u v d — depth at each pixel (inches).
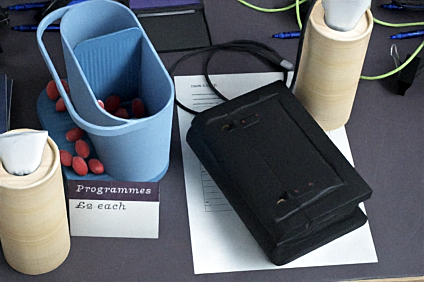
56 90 45.46
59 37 49.16
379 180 44.28
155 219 41.02
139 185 39.99
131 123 39.16
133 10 50.22
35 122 45.44
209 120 42.56
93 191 40.13
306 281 40.62
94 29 45.02
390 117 46.81
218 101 46.88
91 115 41.65
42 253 38.92
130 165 41.79
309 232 40.88
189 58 48.68
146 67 43.43
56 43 48.87
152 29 49.77
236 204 41.00
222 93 47.24
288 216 39.50
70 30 43.91
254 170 40.88
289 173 40.88
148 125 39.67
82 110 43.64
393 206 43.37
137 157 41.32
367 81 48.29
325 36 41.13
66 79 46.71
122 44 42.50
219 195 43.24
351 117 46.68
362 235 42.25
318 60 42.39
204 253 41.22
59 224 38.40
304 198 40.07
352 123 46.44
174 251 41.22
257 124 42.55
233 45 48.94
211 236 41.80
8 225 37.36
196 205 42.82
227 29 50.17
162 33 49.62
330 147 41.92
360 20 42.04
